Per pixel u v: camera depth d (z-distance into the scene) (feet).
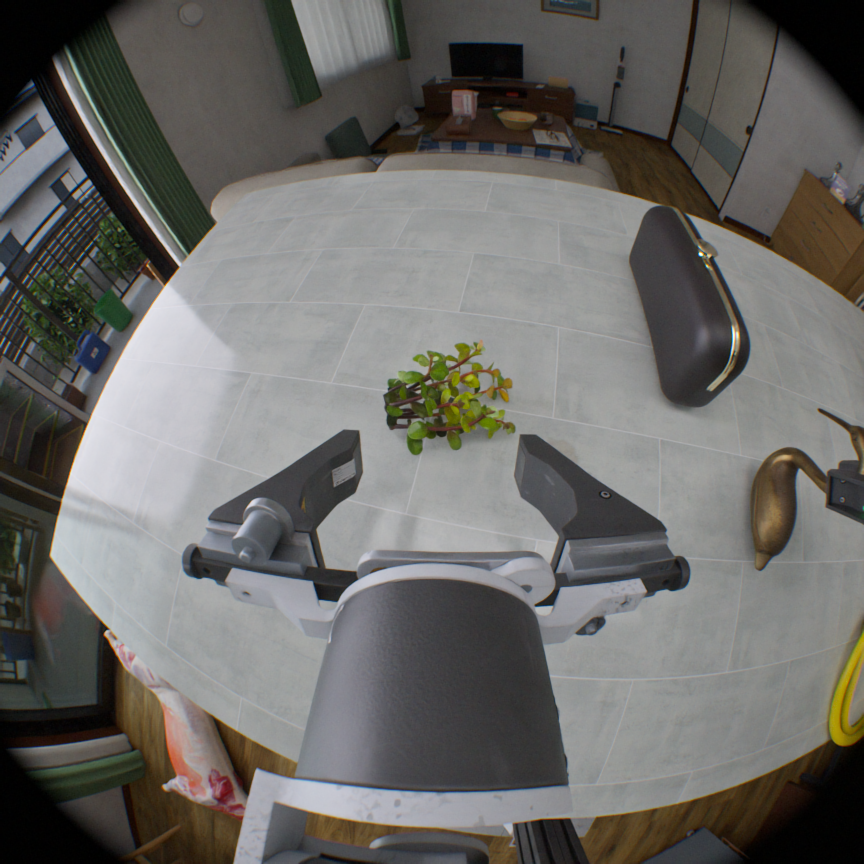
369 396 0.974
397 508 0.837
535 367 0.957
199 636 0.725
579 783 0.484
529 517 0.794
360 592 0.237
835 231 2.469
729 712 0.471
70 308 7.152
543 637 0.268
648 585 0.307
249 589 0.290
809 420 0.766
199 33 1.529
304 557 0.317
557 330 1.004
